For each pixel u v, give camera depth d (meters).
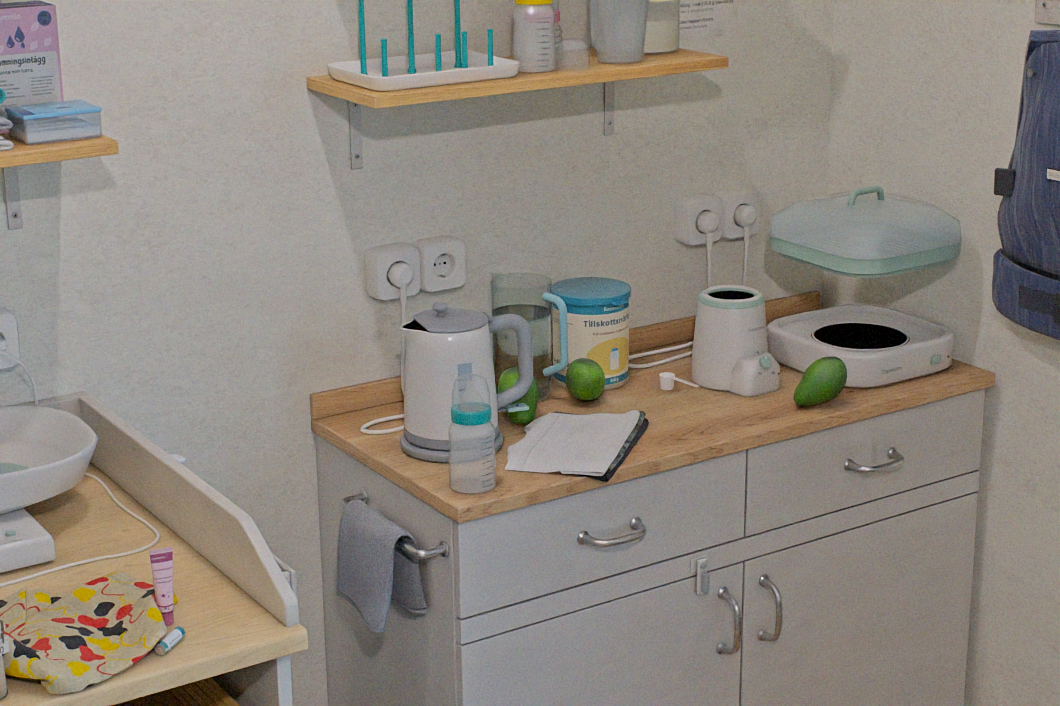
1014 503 3.128
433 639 2.678
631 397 2.977
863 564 3.040
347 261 2.867
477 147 2.948
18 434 2.557
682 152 3.183
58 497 2.530
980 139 3.051
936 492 3.096
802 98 3.305
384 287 2.874
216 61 2.664
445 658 2.656
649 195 3.167
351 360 2.916
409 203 2.904
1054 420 3.020
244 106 2.706
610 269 3.159
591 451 2.696
